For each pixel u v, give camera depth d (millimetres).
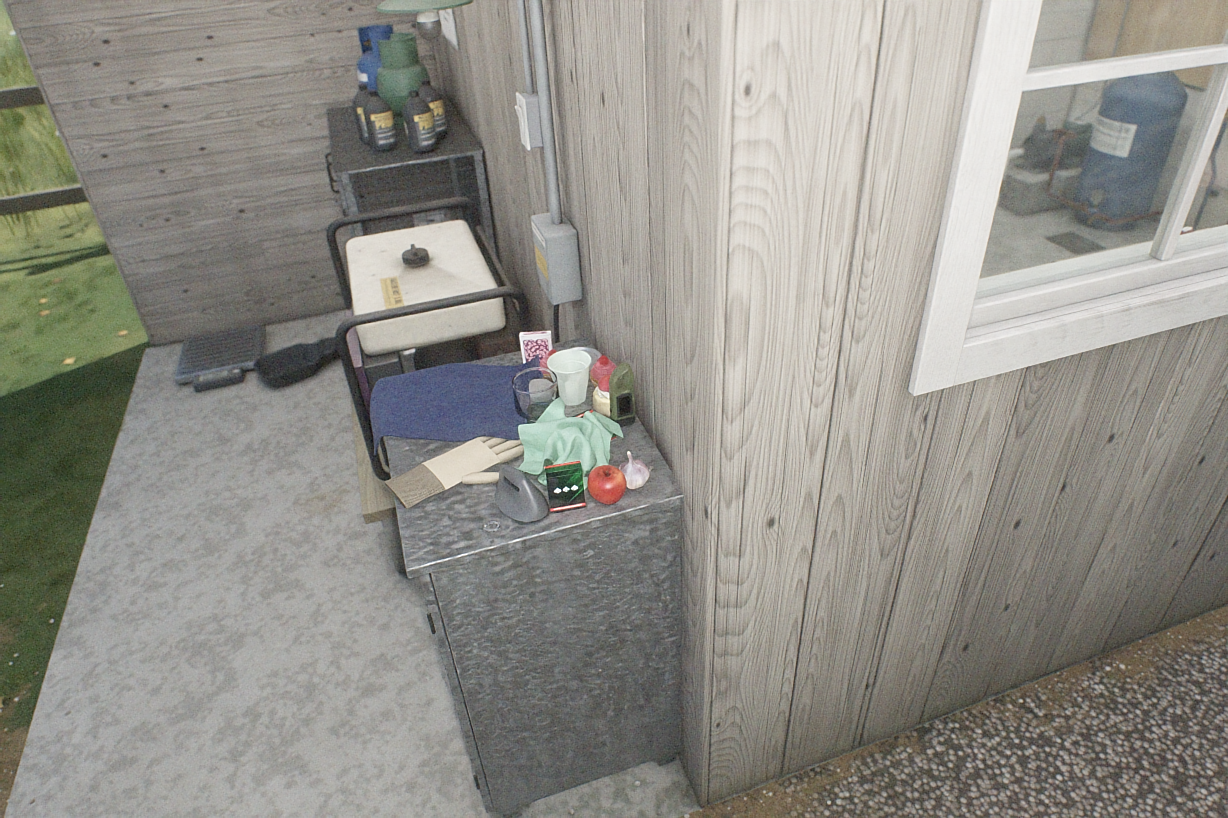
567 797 1825
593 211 1578
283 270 3703
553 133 1654
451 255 2357
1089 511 1636
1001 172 1049
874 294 1117
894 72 938
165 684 2132
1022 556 1643
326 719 2023
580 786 1845
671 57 988
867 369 1193
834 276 1076
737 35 853
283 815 1818
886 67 931
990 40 935
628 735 1737
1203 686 1970
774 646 1518
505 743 1606
